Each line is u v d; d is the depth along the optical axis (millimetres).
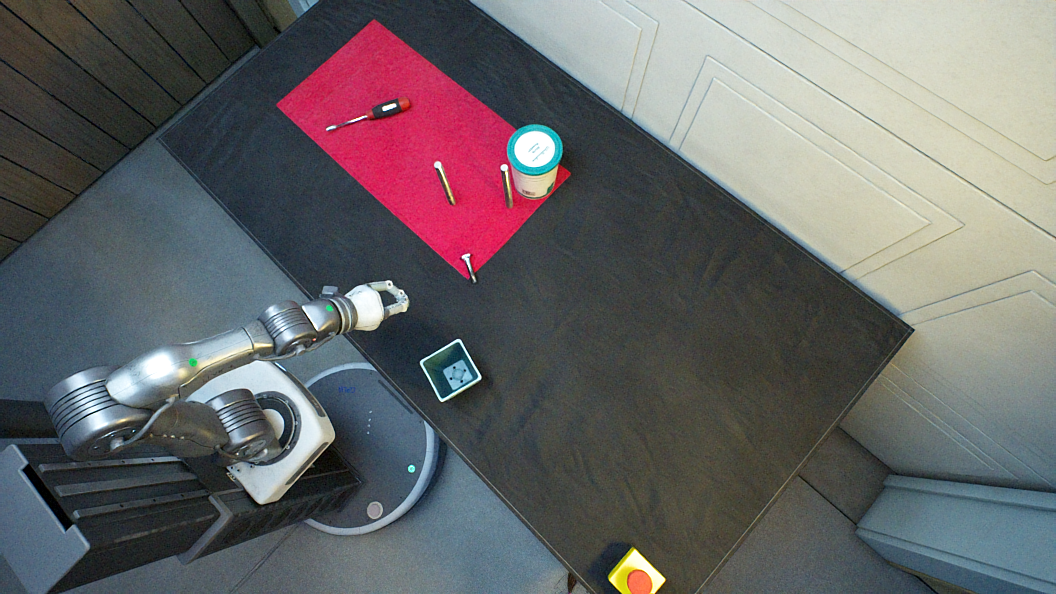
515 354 1001
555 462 943
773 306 987
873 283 1018
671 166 1081
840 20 676
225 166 1167
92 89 1832
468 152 1123
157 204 2058
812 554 1553
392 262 1073
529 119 1137
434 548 1640
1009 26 552
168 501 767
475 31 1212
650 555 890
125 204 2070
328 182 1135
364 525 1448
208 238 2000
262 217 1125
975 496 1247
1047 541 1029
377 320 801
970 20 574
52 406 555
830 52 727
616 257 1037
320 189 1132
